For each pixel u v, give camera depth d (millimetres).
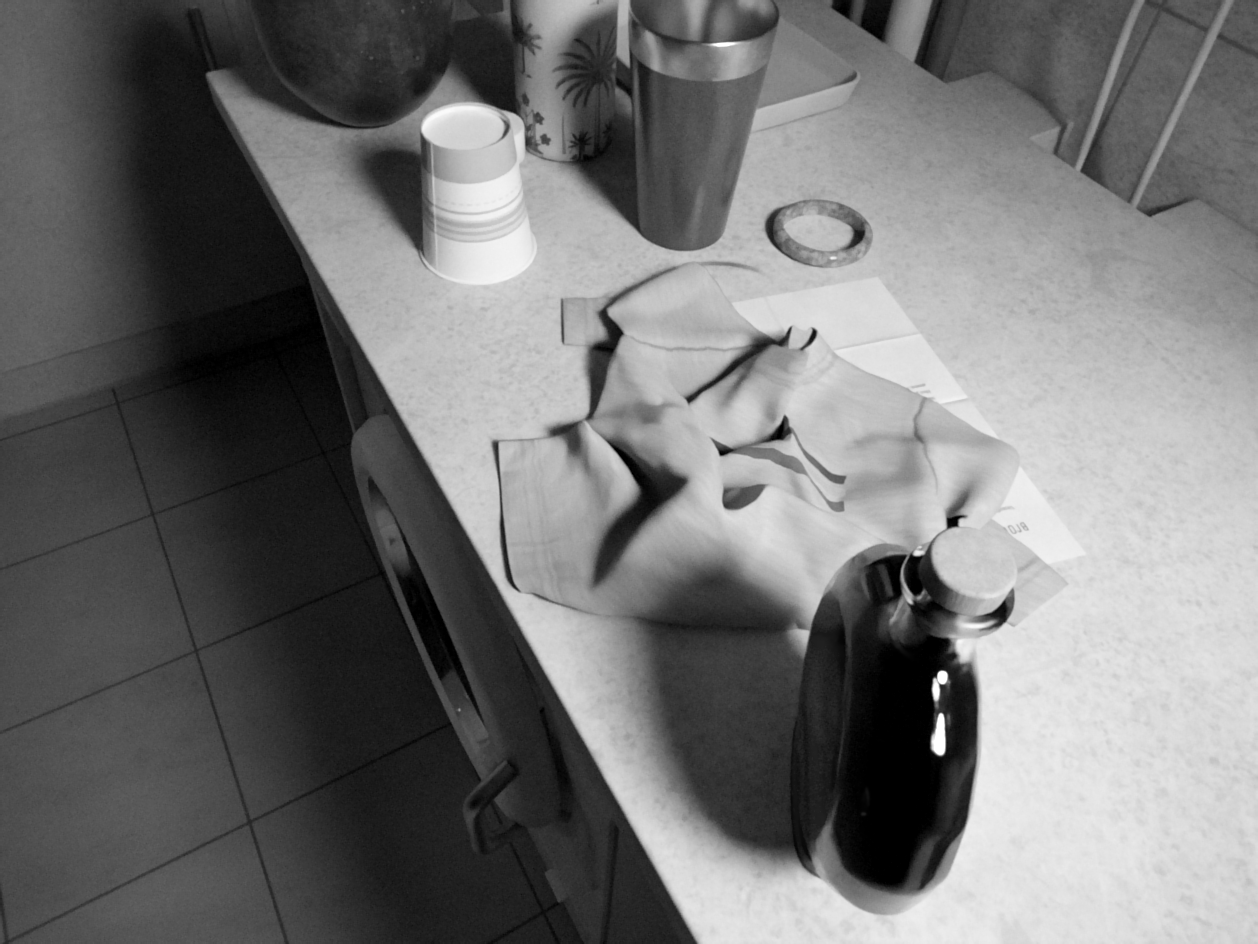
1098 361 577
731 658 435
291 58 636
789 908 366
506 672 739
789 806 391
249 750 1320
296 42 623
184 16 1329
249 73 764
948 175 706
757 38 517
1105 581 471
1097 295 619
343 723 1350
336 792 1286
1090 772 406
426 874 1221
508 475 498
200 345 1794
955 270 631
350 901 1197
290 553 1536
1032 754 410
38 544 1530
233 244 1611
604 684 424
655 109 552
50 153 1366
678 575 444
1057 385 562
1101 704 427
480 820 780
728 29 579
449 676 1083
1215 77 658
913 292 614
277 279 1703
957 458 501
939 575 254
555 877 1120
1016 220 671
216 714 1352
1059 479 514
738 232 650
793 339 531
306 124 718
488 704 750
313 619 1458
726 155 575
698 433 477
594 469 487
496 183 561
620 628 443
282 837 1245
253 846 1236
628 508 476
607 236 641
